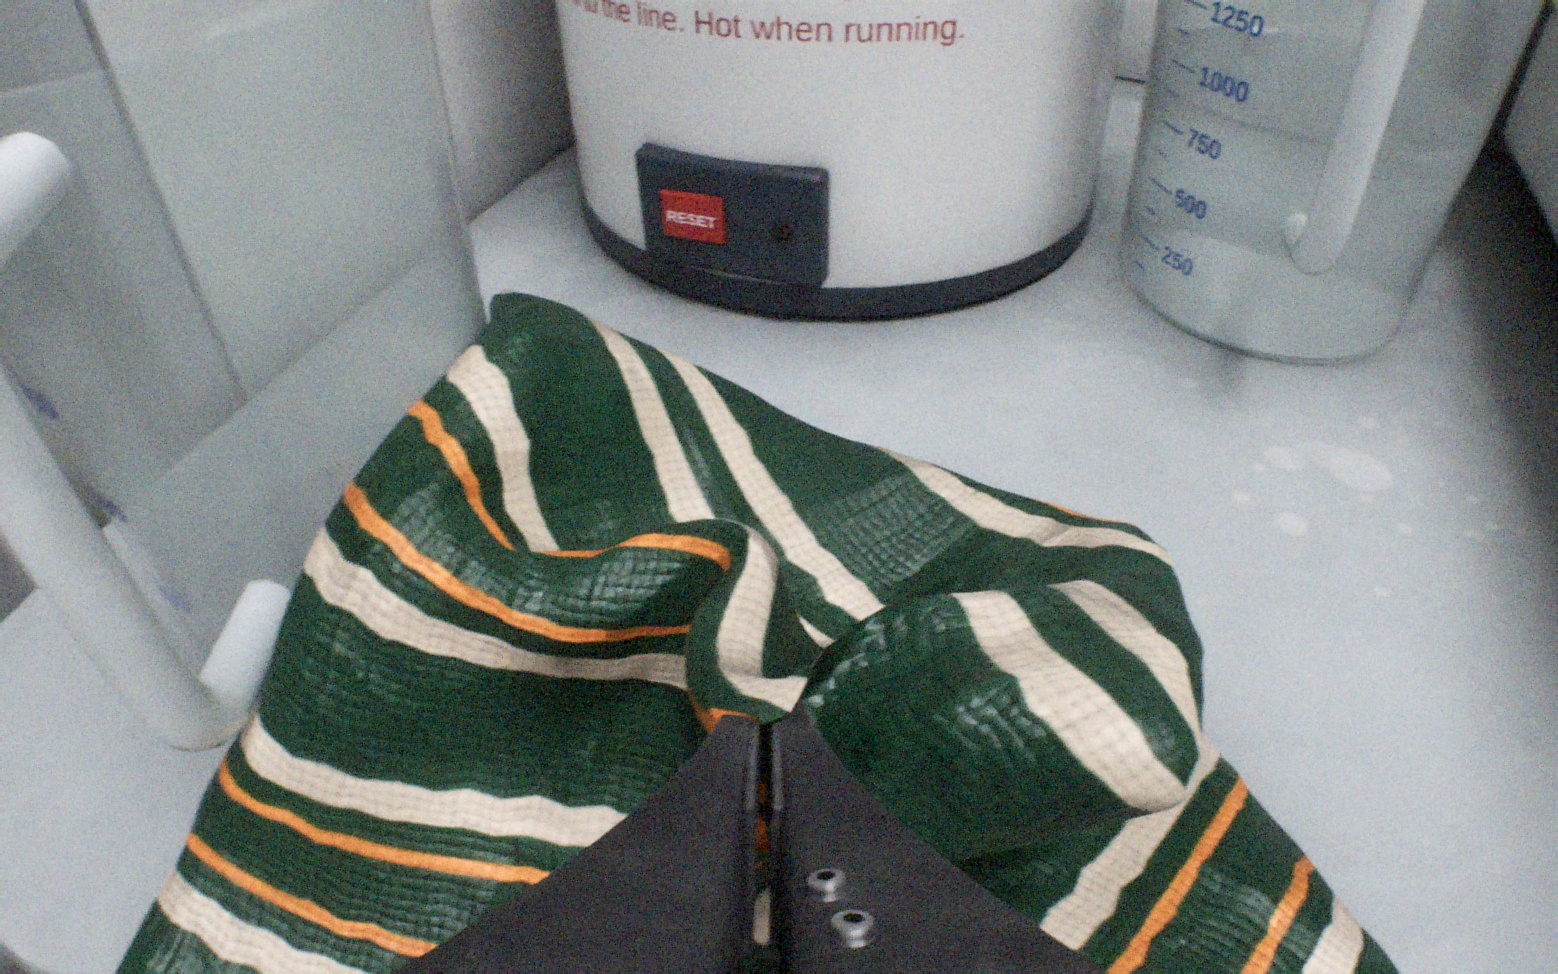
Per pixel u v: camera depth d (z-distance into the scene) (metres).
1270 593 0.257
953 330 0.353
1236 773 0.201
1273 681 0.235
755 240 0.335
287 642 0.175
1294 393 0.323
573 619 0.168
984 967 0.060
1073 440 0.306
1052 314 0.360
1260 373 0.331
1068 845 0.183
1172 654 0.127
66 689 0.239
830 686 0.139
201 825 0.185
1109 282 0.377
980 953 0.062
